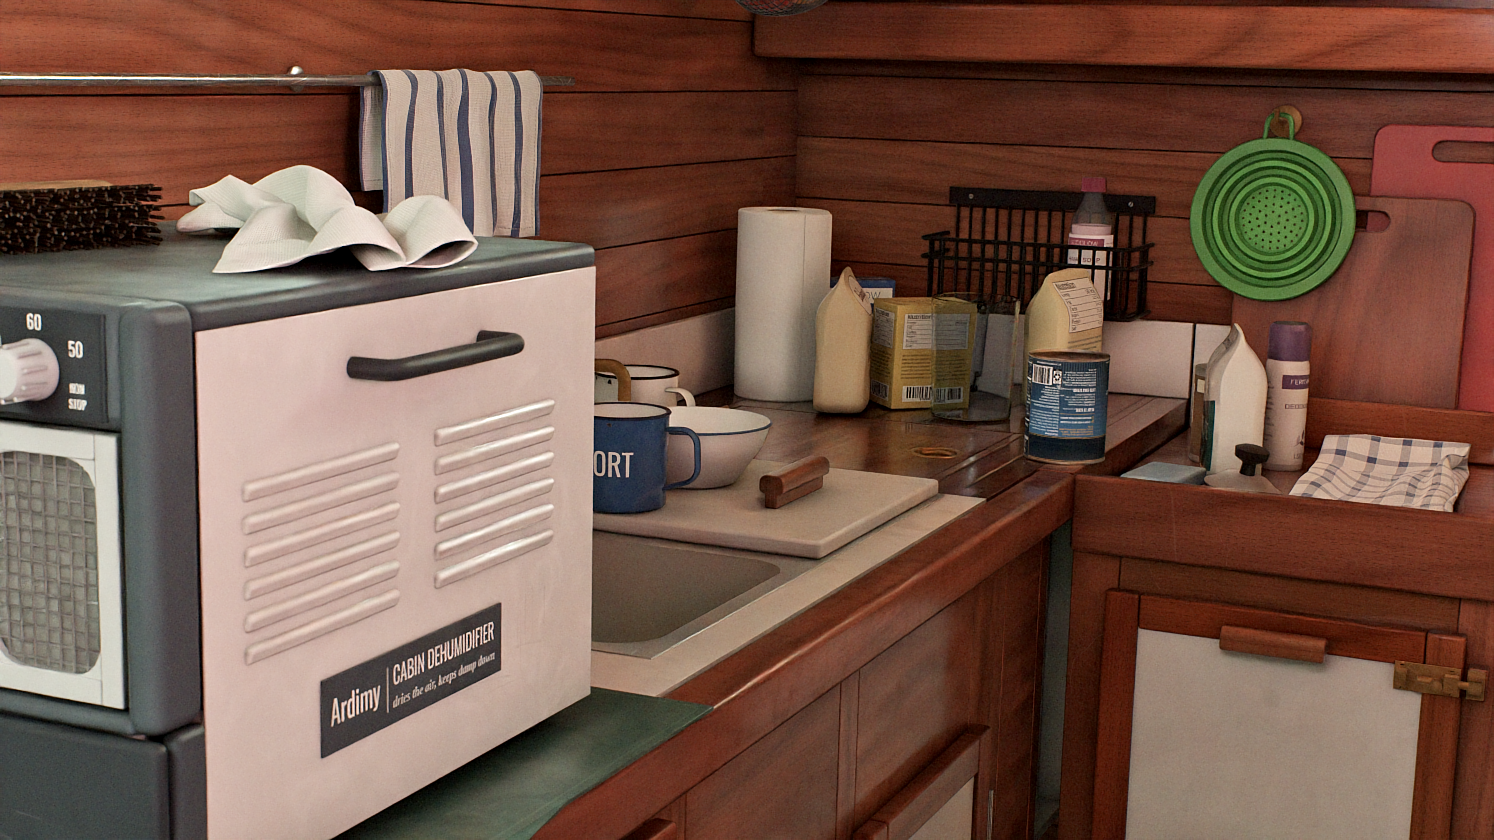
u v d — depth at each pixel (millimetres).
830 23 2608
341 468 1027
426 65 1978
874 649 1615
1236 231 2548
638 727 1286
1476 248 2468
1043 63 2510
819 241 2529
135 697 923
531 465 1202
